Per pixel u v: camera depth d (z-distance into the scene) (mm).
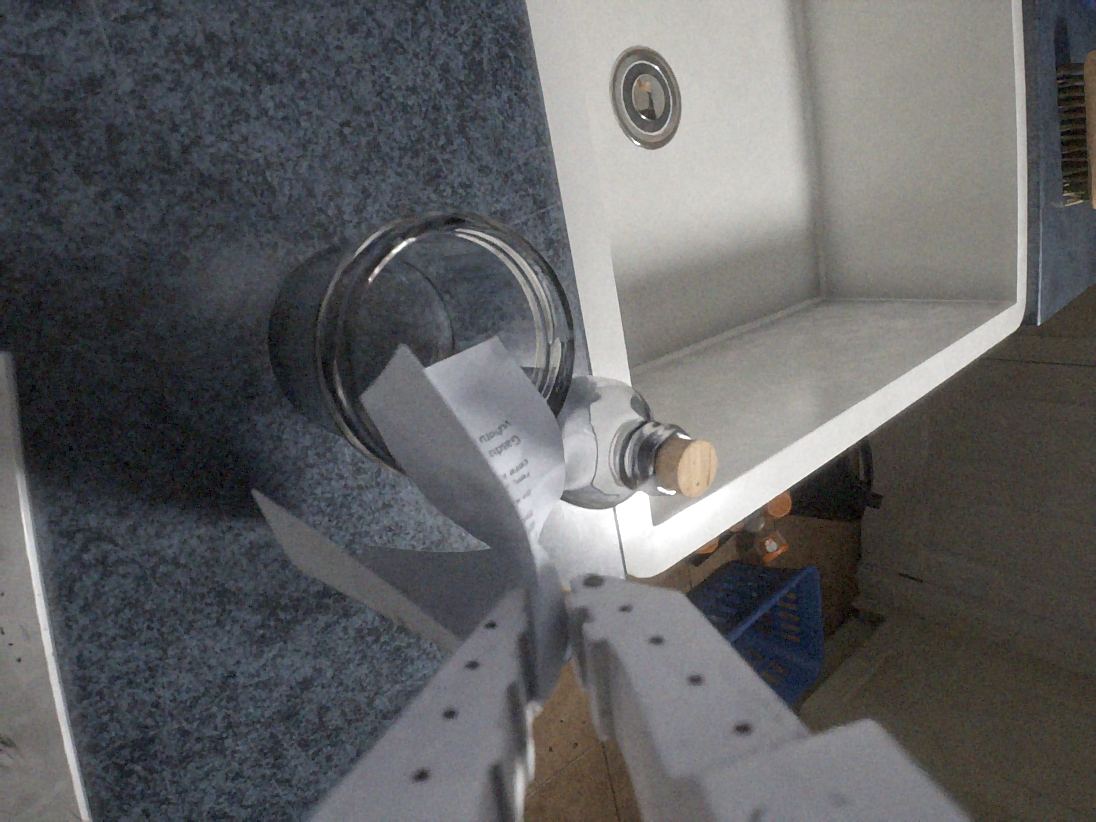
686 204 613
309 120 185
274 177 182
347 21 186
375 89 195
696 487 161
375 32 192
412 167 207
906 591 2252
